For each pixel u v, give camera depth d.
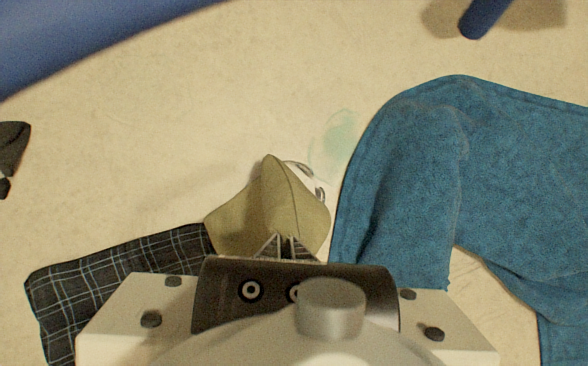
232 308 0.112
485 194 0.382
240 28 0.397
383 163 0.381
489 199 0.381
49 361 0.339
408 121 0.369
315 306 0.058
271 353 0.061
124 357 0.107
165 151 0.376
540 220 0.373
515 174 0.380
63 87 0.371
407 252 0.344
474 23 0.058
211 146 0.382
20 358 0.344
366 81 0.406
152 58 0.384
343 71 0.405
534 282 0.390
